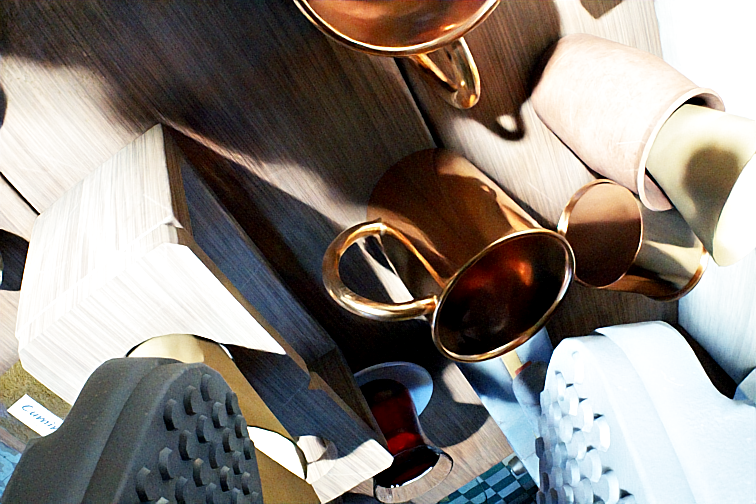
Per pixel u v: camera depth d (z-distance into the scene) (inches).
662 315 23.68
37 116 8.84
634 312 22.22
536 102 12.98
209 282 7.79
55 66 8.49
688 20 12.16
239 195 11.81
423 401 18.18
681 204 9.79
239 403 6.94
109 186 9.08
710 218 8.82
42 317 7.26
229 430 2.38
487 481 40.04
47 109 8.87
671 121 9.99
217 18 9.40
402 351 17.20
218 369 7.60
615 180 11.58
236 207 11.95
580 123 11.34
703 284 20.30
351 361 16.51
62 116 9.11
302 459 7.55
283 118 11.18
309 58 10.63
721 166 8.53
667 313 23.81
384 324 16.12
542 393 2.47
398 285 15.41
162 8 8.84
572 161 15.34
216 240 11.67
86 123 9.43
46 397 11.74
